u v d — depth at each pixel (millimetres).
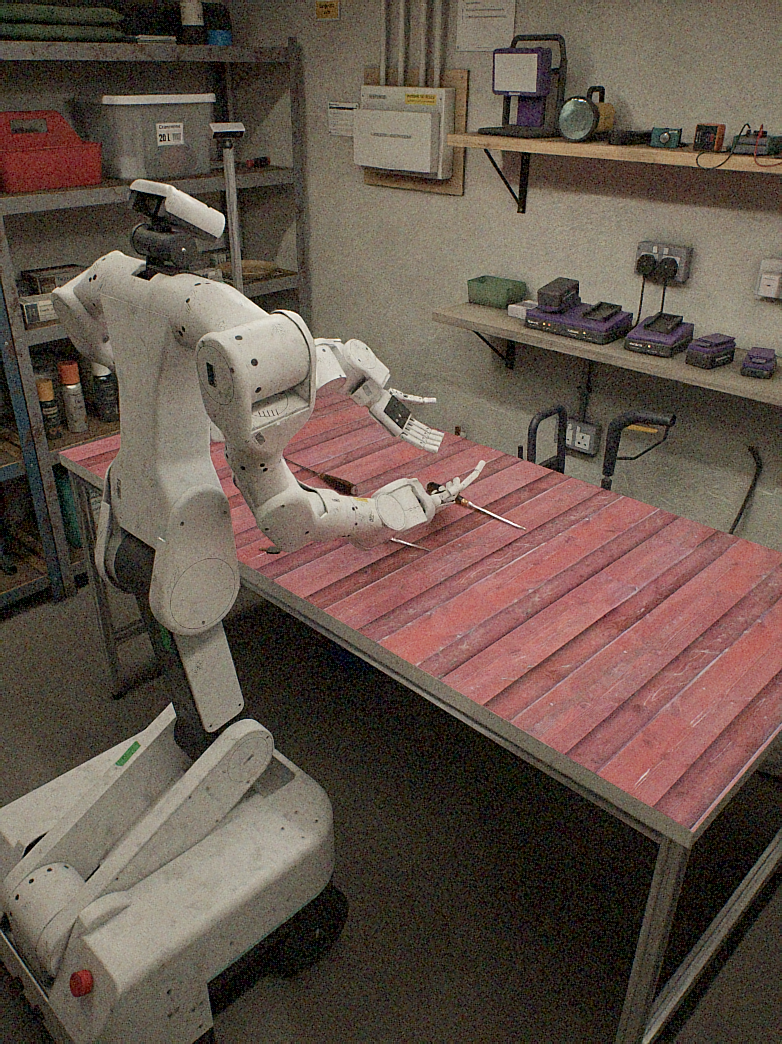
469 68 2619
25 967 1547
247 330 1134
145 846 1534
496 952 1847
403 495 1636
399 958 1833
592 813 2191
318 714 2513
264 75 3206
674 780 1211
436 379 3154
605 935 1886
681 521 1896
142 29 2790
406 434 1839
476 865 2046
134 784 1676
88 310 1389
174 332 1206
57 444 2856
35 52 2365
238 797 1673
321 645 2808
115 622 2911
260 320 1161
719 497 2555
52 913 1494
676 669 1433
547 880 2011
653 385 2573
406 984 1781
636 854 2079
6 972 1734
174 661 1519
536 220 2646
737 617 1569
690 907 1950
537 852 2082
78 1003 1433
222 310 1159
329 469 2119
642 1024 1384
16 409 2662
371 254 3156
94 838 1650
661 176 2340
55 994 1475
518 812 2192
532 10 2422
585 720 1320
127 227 3218
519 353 2863
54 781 1760
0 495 3192
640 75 2284
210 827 1644
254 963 1819
